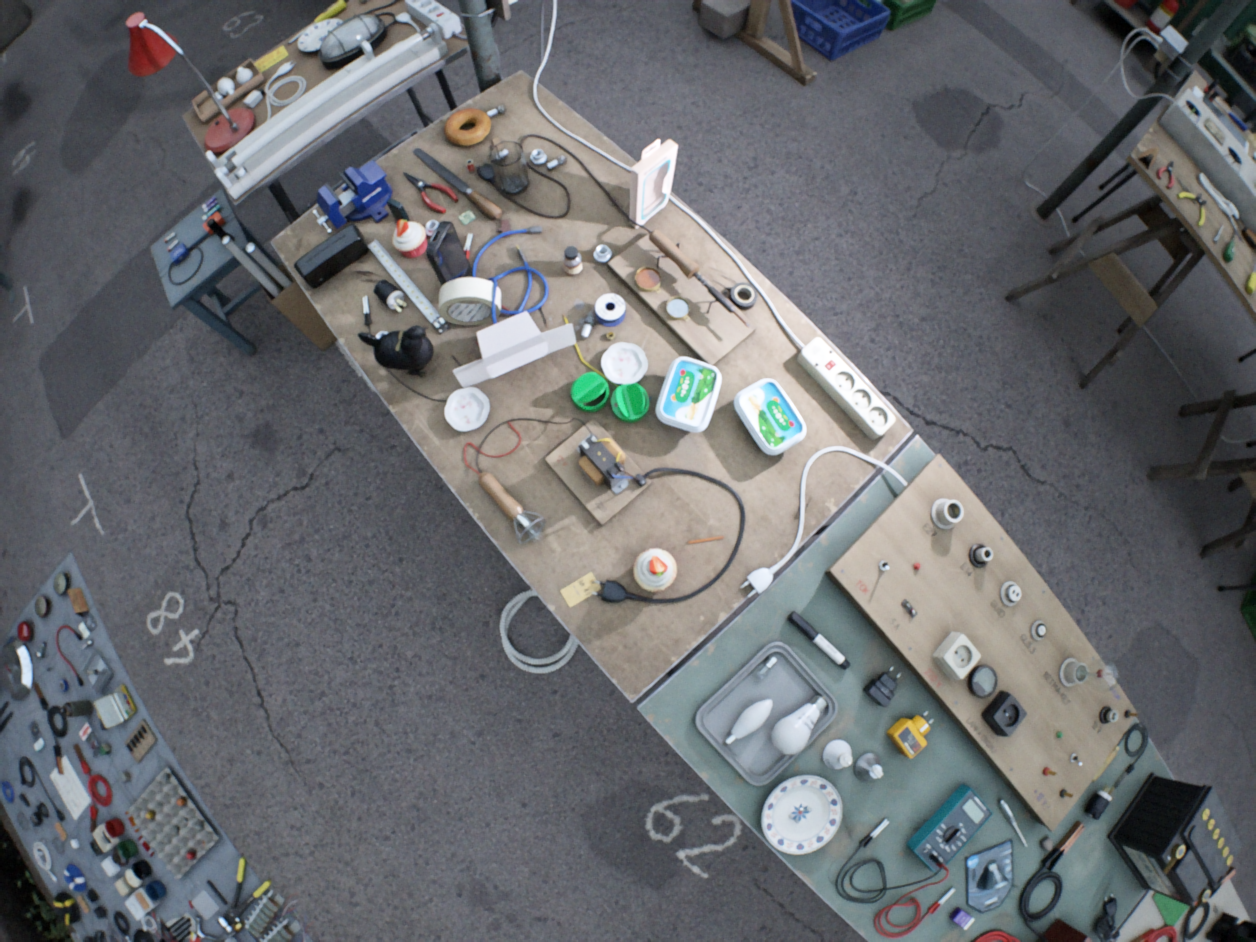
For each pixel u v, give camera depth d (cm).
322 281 107.2
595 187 114.2
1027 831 88.3
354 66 117.2
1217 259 107.4
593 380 102.4
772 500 101.1
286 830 149.5
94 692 154.1
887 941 83.8
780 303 109.4
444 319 103.0
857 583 93.8
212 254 141.9
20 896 132.0
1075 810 89.0
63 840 138.7
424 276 108.9
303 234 110.9
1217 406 169.1
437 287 108.4
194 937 134.9
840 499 101.5
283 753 155.1
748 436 103.5
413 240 105.4
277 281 154.8
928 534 95.9
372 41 120.2
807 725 88.4
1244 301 106.2
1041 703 89.6
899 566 94.6
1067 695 89.9
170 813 144.9
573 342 105.3
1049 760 87.2
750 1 205.0
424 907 146.5
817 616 97.0
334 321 106.5
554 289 108.7
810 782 89.2
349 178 104.1
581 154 116.2
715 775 90.9
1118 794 89.4
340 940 141.9
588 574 97.5
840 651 95.8
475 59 117.5
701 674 94.5
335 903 144.9
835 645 96.0
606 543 98.8
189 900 140.0
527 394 104.1
